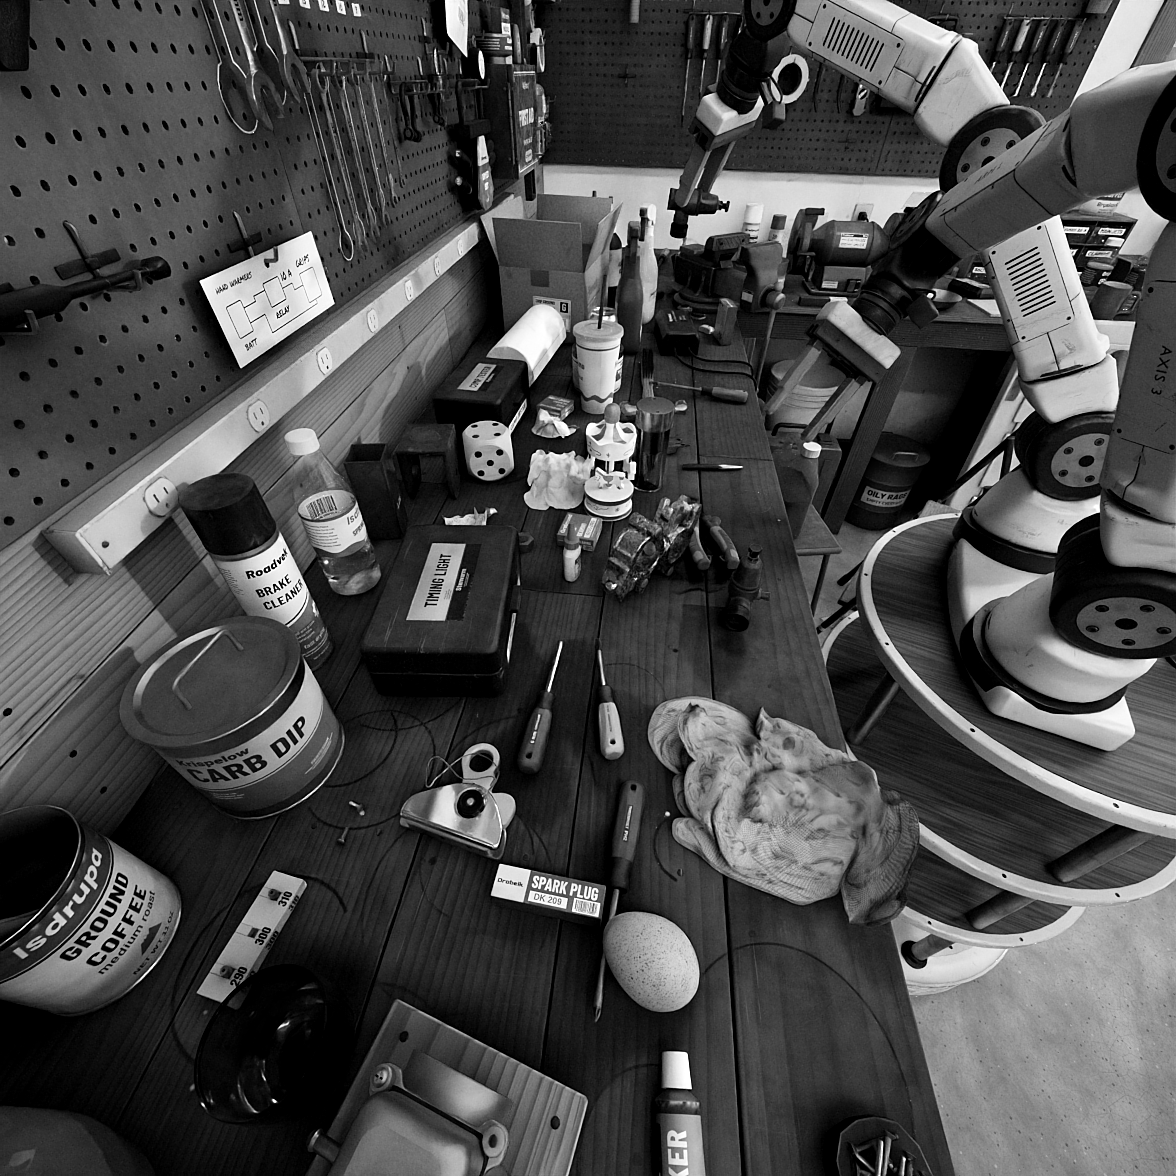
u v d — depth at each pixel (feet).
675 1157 1.120
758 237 6.975
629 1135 1.208
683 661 2.178
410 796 1.759
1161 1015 3.867
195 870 1.588
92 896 1.218
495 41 3.963
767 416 7.600
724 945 1.474
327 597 2.406
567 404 3.652
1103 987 3.981
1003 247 2.206
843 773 1.688
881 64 2.150
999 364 7.560
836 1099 1.256
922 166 6.254
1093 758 2.080
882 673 3.277
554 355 4.461
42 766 1.431
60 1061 1.282
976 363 7.724
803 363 2.348
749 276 4.739
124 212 1.516
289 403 2.157
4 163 1.230
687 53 5.756
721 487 3.089
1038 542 2.566
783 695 2.067
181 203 1.693
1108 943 4.184
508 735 1.925
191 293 1.759
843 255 5.855
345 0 2.435
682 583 2.508
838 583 7.045
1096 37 5.428
